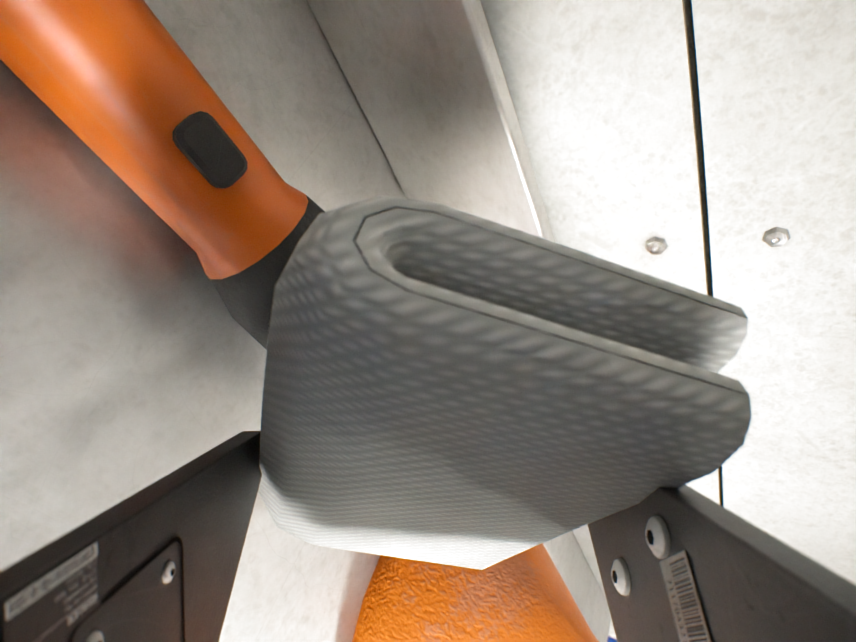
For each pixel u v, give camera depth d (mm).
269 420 83
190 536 74
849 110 148
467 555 118
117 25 94
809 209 175
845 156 158
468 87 177
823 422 247
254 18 160
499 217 215
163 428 137
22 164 109
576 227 223
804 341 217
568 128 191
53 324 114
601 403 57
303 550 180
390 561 213
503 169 196
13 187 107
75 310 118
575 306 66
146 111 101
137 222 130
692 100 168
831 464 267
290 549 175
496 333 54
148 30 99
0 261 106
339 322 52
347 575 199
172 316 139
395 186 224
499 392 56
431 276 63
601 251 227
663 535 67
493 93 175
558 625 218
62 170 115
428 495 83
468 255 62
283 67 170
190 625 74
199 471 77
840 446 254
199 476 77
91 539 52
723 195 185
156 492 67
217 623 84
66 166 116
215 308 150
